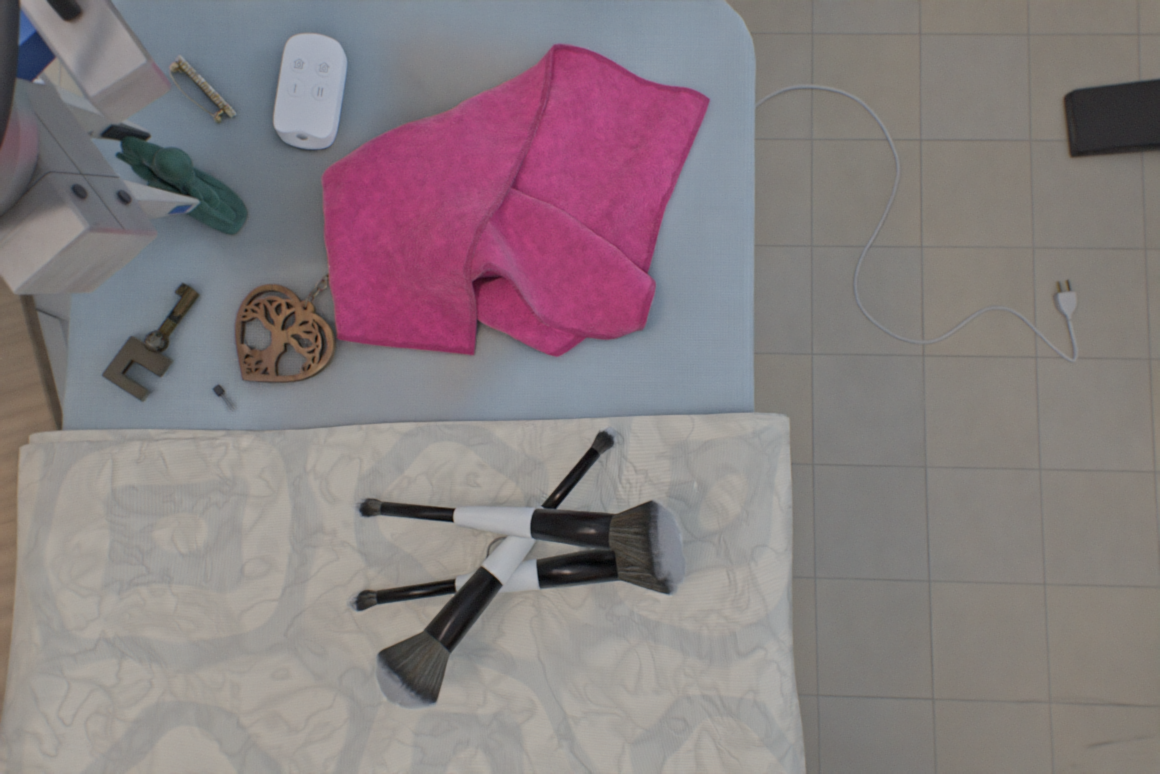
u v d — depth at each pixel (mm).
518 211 581
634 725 568
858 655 1456
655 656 572
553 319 581
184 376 590
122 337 593
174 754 566
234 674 570
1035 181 1532
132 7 614
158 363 581
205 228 600
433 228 568
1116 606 1465
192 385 590
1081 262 1519
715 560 576
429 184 575
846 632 1460
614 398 589
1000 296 1513
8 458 675
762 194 1529
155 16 613
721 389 590
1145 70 1550
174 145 605
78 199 417
